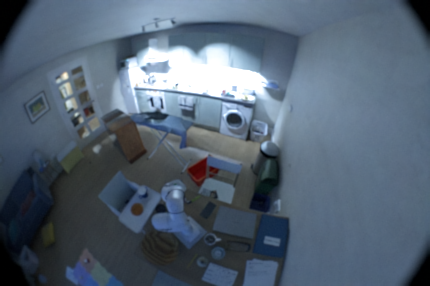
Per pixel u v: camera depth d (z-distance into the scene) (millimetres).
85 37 905
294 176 1198
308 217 694
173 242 752
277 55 2079
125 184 1115
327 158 705
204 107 2724
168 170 2173
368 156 341
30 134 769
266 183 1615
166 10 981
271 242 776
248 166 2370
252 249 776
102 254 907
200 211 1007
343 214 395
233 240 834
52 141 1375
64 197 1271
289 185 1252
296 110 1612
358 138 431
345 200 421
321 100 915
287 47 1904
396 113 182
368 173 320
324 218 528
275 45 1966
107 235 1144
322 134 837
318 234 509
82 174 1767
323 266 325
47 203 866
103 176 1860
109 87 2653
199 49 2197
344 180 479
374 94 308
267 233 835
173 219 502
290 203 1071
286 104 2263
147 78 2929
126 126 1852
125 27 1307
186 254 725
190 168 1990
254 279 586
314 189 759
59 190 1316
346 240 294
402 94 135
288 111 2036
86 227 1095
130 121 1888
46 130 1183
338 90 649
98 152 2275
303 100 1384
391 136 213
